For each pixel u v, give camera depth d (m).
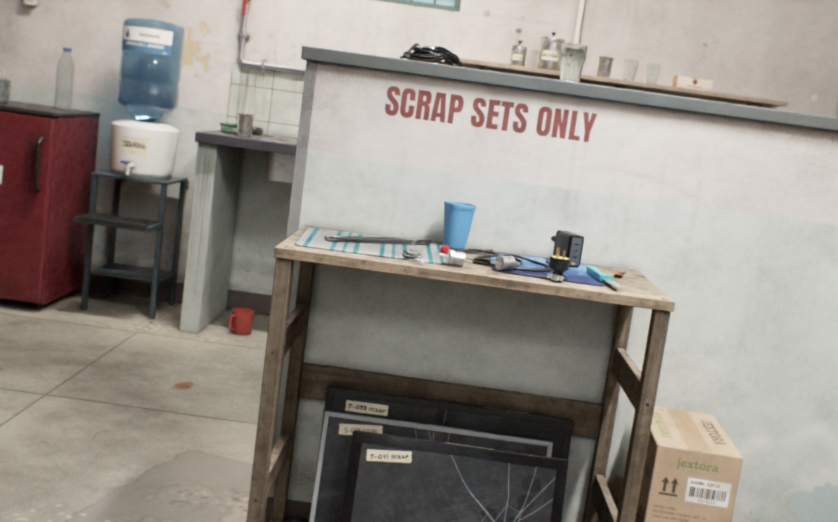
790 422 2.272
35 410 2.984
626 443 2.291
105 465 2.642
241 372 3.670
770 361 2.253
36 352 3.574
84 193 4.448
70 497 2.419
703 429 2.094
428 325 2.266
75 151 4.273
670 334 2.252
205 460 2.771
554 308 2.251
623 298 1.855
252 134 4.355
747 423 2.276
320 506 2.164
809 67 4.415
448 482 2.102
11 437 2.748
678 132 2.187
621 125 2.189
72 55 4.507
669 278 2.234
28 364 3.421
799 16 4.385
